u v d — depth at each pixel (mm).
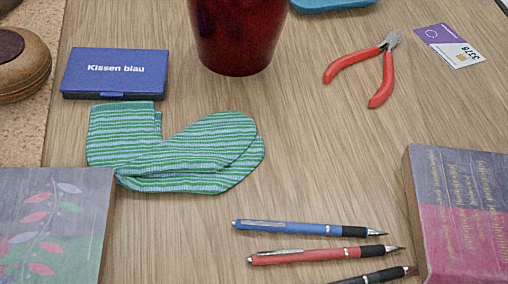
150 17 693
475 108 617
